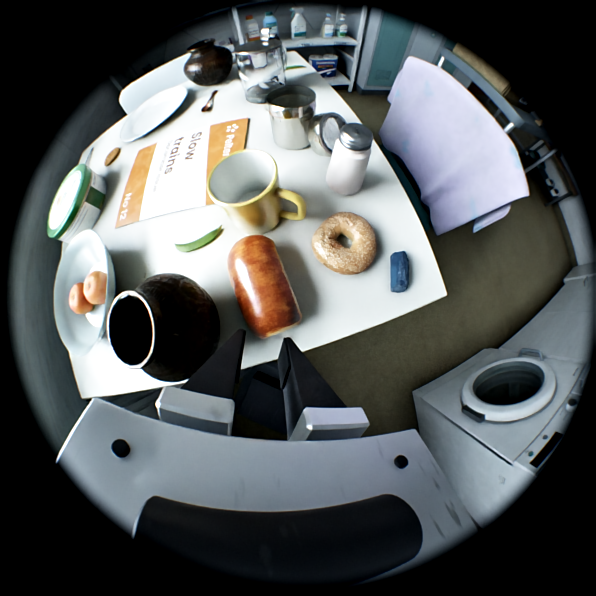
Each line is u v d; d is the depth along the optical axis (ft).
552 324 2.118
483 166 0.993
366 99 3.744
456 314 3.262
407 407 3.138
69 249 0.762
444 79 0.784
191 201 0.940
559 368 1.212
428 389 2.895
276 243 0.924
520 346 2.383
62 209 0.725
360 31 1.834
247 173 0.785
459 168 1.197
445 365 3.186
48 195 0.926
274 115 0.728
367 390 3.188
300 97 0.765
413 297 0.894
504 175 0.836
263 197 0.637
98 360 0.888
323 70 3.112
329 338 0.885
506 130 0.979
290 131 0.816
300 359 0.398
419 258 0.909
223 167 0.677
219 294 0.909
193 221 0.943
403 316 3.282
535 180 3.557
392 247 0.915
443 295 0.892
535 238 3.370
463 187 1.291
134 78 1.982
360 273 0.907
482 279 3.307
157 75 0.923
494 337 3.197
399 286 0.849
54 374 0.858
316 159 0.962
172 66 0.910
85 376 0.878
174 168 0.966
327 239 0.840
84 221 0.867
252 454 0.172
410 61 0.880
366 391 3.186
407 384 3.178
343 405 0.295
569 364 1.088
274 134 0.883
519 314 3.217
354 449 0.205
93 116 1.330
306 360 0.400
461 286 3.304
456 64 0.899
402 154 1.816
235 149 0.965
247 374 2.766
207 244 0.930
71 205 0.721
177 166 0.967
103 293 0.816
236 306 0.903
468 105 0.781
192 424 0.197
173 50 1.821
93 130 1.440
